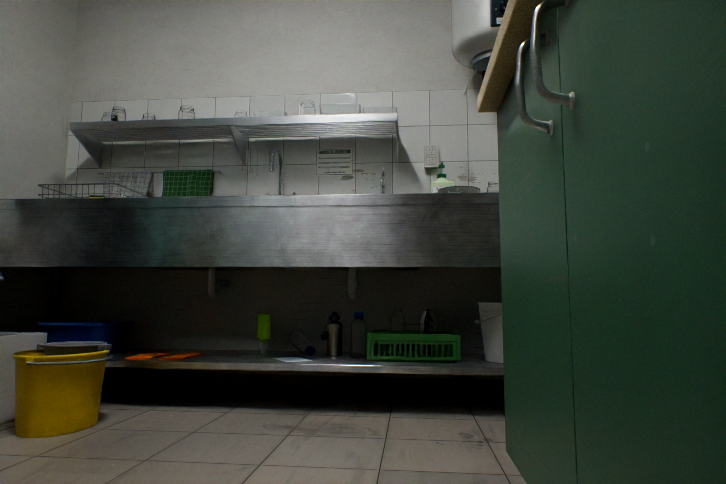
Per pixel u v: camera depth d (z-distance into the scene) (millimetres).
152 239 2257
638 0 433
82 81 3072
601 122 518
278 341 2765
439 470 1418
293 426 1911
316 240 2184
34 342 2064
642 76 426
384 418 2056
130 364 2215
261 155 2895
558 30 672
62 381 1762
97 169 2983
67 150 3017
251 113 2932
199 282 2848
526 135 856
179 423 1945
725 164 314
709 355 332
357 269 2571
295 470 1409
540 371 770
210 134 2841
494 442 1711
